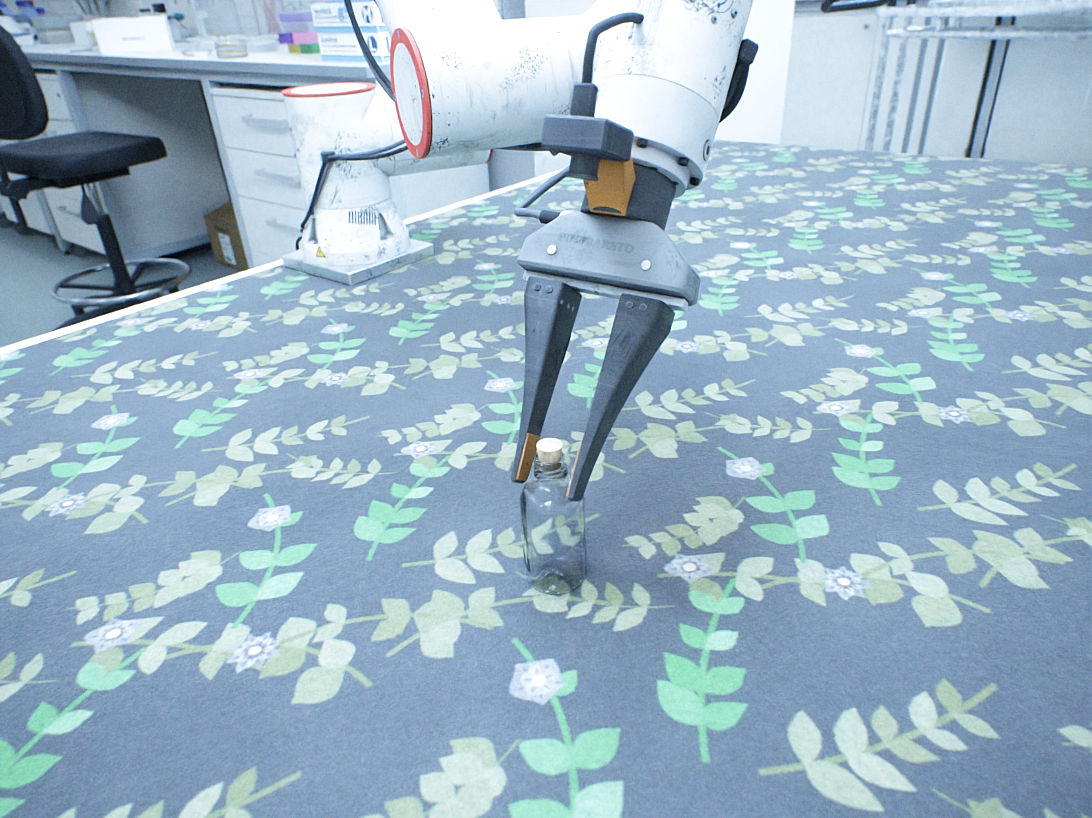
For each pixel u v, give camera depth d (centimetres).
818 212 119.7
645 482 58.0
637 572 49.2
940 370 71.6
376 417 68.9
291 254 107.9
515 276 100.5
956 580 47.3
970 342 76.5
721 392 69.9
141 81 319.8
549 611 46.5
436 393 72.4
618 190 41.9
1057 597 45.7
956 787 35.6
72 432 69.2
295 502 57.9
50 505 59.2
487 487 58.4
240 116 228.6
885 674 41.3
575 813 35.2
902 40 252.3
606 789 36.2
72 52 281.6
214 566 51.8
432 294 96.1
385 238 104.2
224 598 49.0
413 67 47.5
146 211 335.2
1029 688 40.1
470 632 45.4
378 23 183.3
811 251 103.4
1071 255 96.8
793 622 44.8
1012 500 54.0
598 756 37.7
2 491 61.3
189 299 98.6
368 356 80.6
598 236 43.9
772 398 68.4
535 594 47.9
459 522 54.7
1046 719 38.5
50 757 39.4
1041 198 119.9
